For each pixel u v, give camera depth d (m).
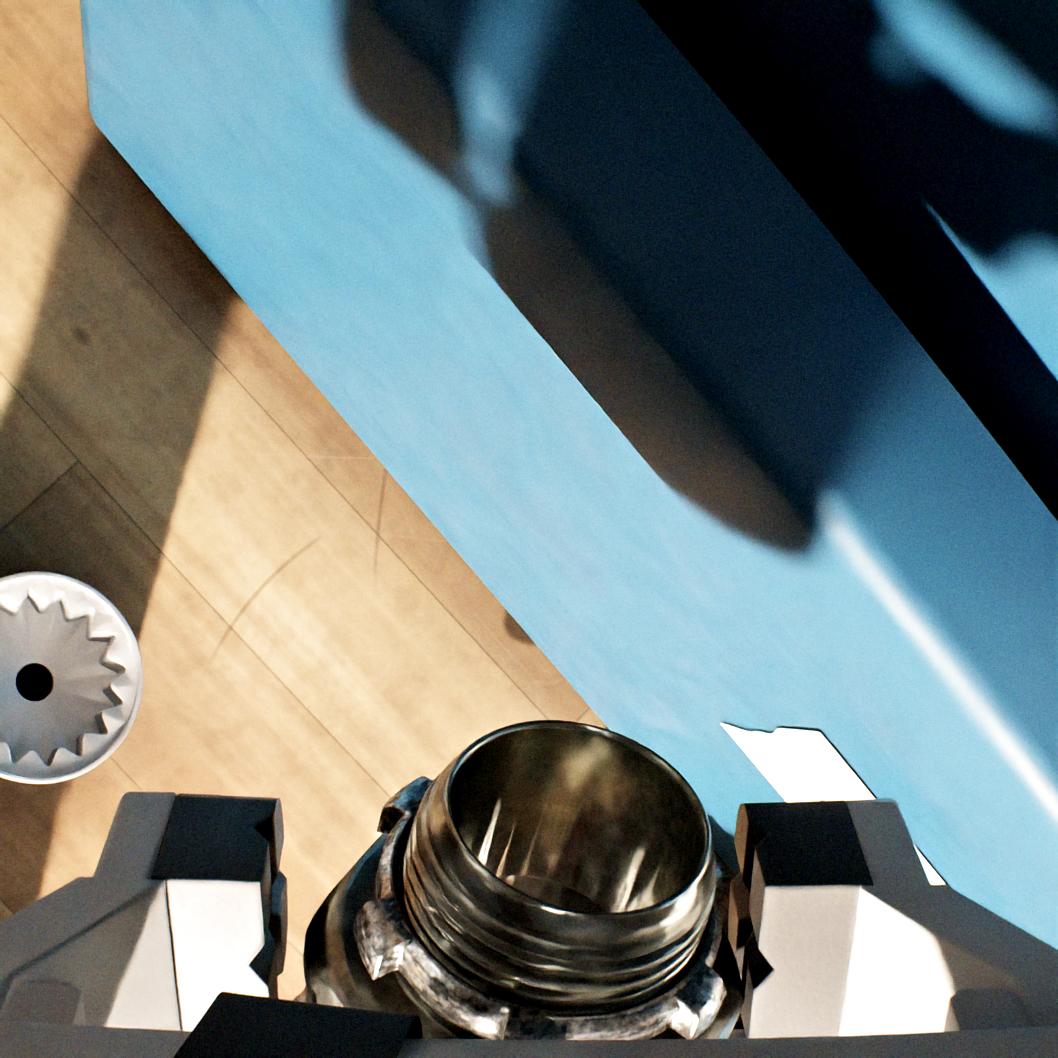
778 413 0.183
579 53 0.181
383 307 0.335
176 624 0.427
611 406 0.202
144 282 0.436
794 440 0.183
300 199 0.328
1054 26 0.154
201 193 0.387
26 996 0.125
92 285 0.432
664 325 0.183
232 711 0.428
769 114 0.208
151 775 0.419
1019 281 0.190
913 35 0.173
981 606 0.187
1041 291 0.187
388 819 0.153
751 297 0.183
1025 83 0.164
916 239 0.201
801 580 0.196
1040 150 0.170
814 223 0.187
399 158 0.199
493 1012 0.136
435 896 0.138
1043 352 0.196
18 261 0.427
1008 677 0.187
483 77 0.178
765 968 0.150
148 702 0.421
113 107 0.396
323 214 0.323
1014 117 0.169
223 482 0.435
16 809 0.407
